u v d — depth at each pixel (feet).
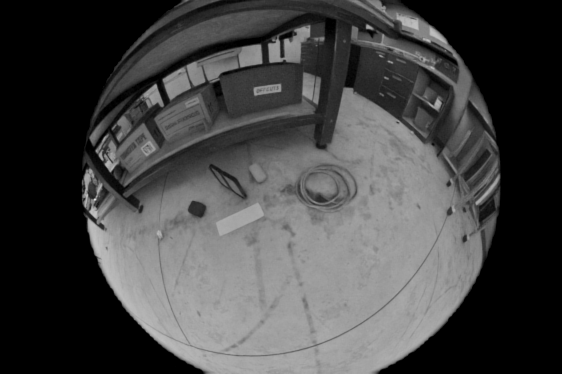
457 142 1.966
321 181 2.031
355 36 0.925
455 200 1.603
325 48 1.047
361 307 0.920
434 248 1.132
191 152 1.445
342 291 1.105
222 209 1.743
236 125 1.677
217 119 1.802
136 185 1.139
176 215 1.619
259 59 7.413
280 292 1.136
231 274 1.227
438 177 2.103
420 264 1.064
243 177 2.078
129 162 1.076
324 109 1.757
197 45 1.400
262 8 0.364
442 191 1.828
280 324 0.862
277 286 1.181
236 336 0.656
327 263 1.338
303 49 6.738
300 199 1.825
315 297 1.089
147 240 1.222
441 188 1.884
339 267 1.296
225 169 2.184
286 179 2.053
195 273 1.145
